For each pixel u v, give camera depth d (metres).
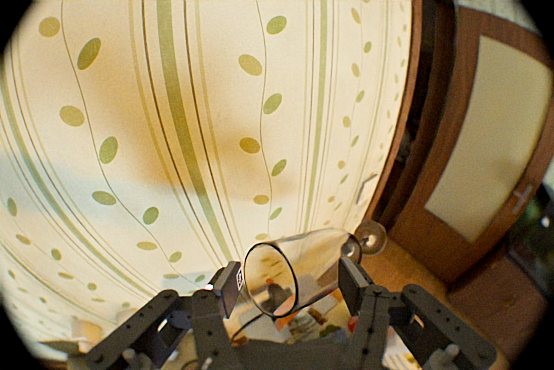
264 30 0.132
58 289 0.095
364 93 0.258
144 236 0.170
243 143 0.190
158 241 0.186
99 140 0.100
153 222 0.170
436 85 0.730
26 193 0.052
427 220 1.054
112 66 0.079
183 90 0.127
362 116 0.287
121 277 0.171
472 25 0.296
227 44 0.124
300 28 0.146
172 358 0.299
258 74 0.156
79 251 0.116
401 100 0.353
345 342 0.272
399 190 1.279
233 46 0.128
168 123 0.134
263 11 0.119
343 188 0.383
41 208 0.070
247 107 0.170
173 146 0.147
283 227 0.324
